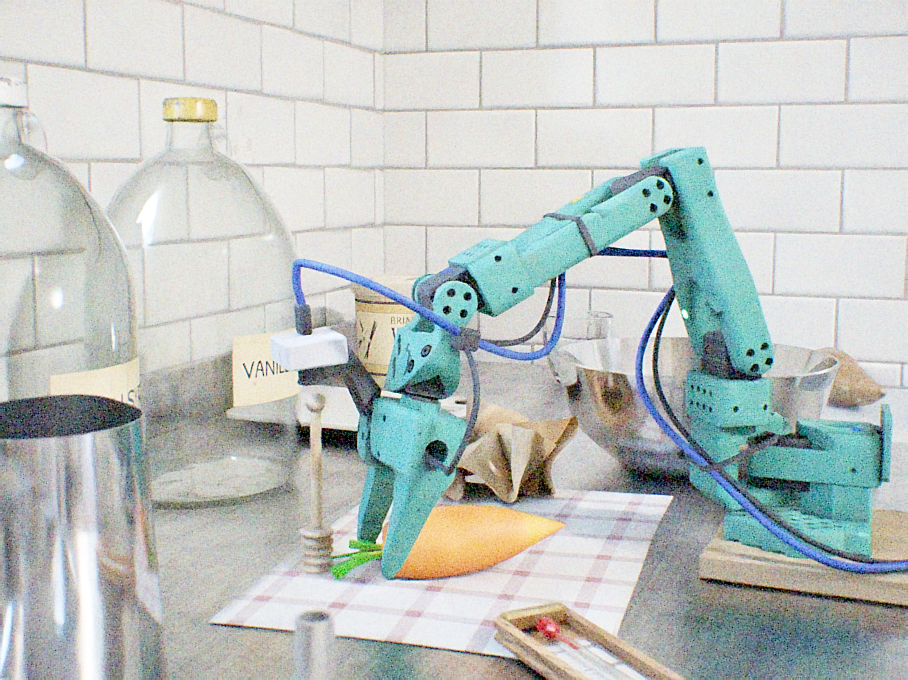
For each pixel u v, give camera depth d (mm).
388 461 668
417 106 1585
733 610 664
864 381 1220
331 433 1098
